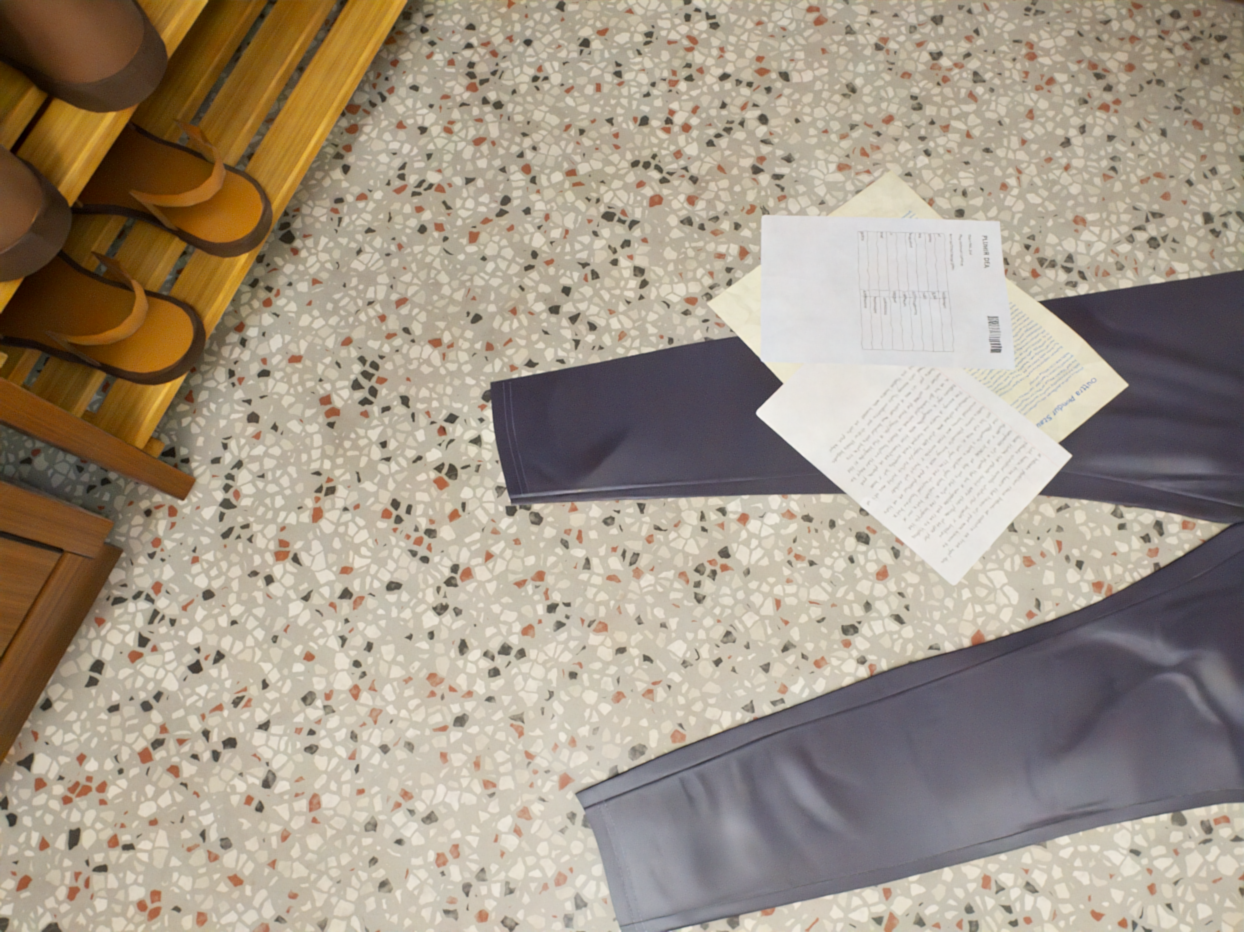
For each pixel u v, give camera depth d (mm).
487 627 662
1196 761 614
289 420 715
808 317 721
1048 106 777
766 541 674
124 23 478
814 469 684
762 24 812
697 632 656
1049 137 768
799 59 800
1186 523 668
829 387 700
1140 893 597
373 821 625
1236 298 714
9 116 512
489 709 645
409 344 731
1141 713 624
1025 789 612
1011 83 785
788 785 618
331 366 727
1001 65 791
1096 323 710
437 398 716
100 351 636
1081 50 793
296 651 661
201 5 542
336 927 606
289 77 734
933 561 663
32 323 649
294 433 711
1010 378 697
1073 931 591
